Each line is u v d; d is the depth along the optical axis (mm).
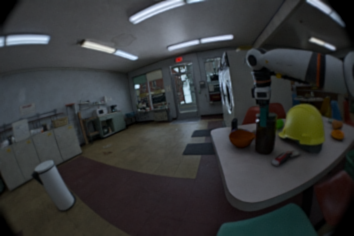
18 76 836
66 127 2158
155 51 3869
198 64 4539
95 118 3546
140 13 1542
